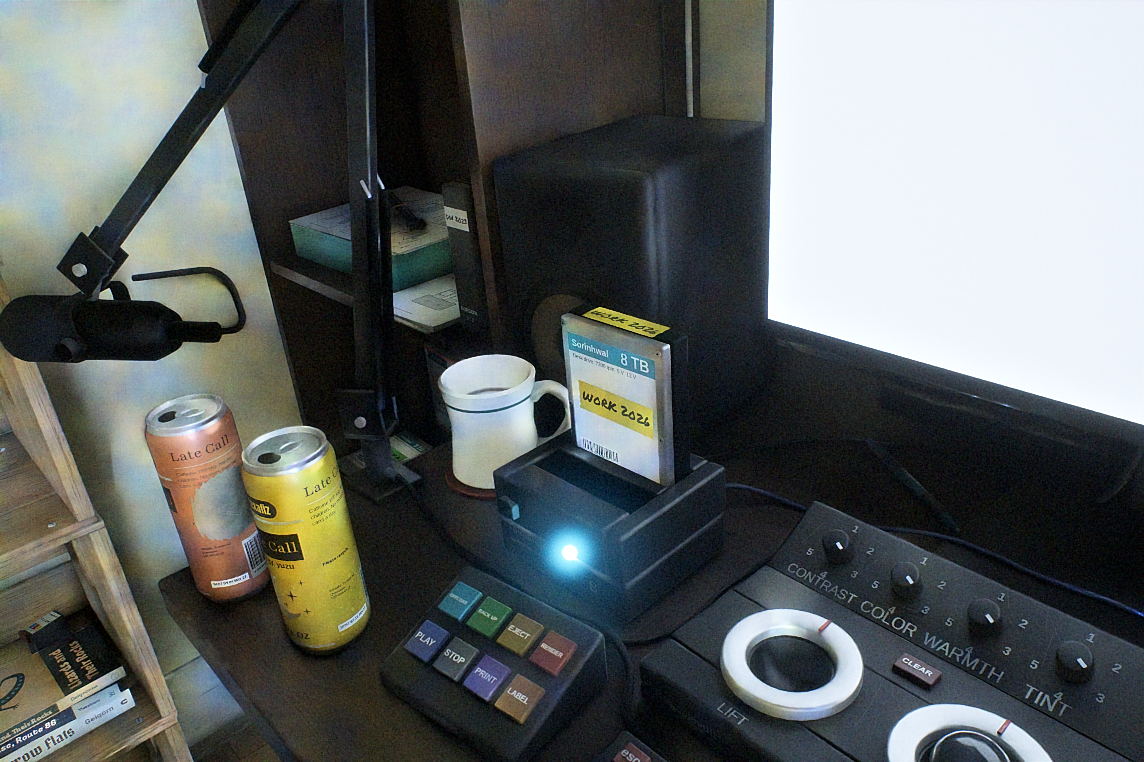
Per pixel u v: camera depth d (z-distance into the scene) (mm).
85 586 1238
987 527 655
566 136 886
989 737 461
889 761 449
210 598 660
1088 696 476
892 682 507
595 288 737
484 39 789
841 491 738
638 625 613
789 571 598
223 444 616
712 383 816
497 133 828
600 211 701
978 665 509
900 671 511
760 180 793
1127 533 630
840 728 480
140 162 1196
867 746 468
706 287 766
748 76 971
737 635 538
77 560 1185
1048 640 503
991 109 532
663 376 589
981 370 598
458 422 752
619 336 606
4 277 1127
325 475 556
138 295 1243
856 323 659
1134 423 537
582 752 520
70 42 1103
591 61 881
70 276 761
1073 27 484
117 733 1074
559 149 767
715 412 833
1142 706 463
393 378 761
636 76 928
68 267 757
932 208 582
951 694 495
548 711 519
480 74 797
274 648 621
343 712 563
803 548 605
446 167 1411
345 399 750
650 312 713
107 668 1082
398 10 1345
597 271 728
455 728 531
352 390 746
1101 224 510
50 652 1117
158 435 598
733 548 681
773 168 664
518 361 788
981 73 529
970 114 542
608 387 634
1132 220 497
